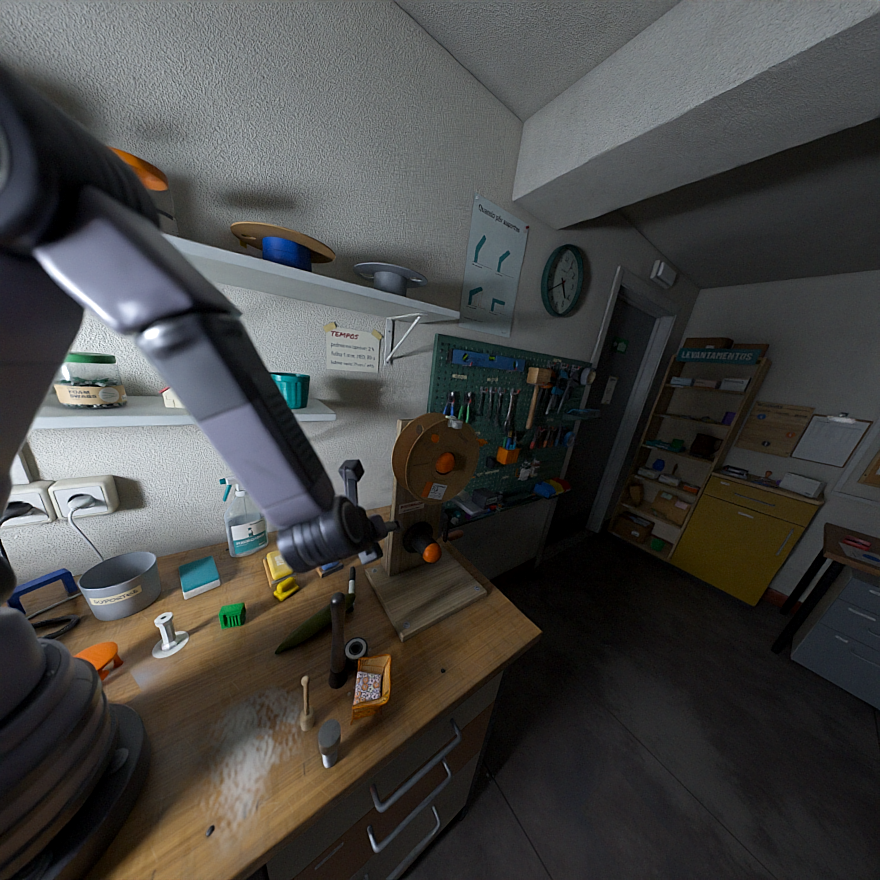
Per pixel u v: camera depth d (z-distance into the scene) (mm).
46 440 567
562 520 2439
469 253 965
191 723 419
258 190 622
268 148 610
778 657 1632
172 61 505
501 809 949
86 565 666
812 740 1246
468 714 622
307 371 800
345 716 447
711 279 2016
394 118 720
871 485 1682
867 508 1710
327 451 912
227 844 322
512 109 885
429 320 831
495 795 978
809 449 1858
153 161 529
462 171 863
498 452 1386
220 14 518
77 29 446
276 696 463
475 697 612
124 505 669
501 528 1697
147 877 297
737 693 1408
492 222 976
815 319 1802
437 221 870
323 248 571
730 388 1953
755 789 1068
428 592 684
